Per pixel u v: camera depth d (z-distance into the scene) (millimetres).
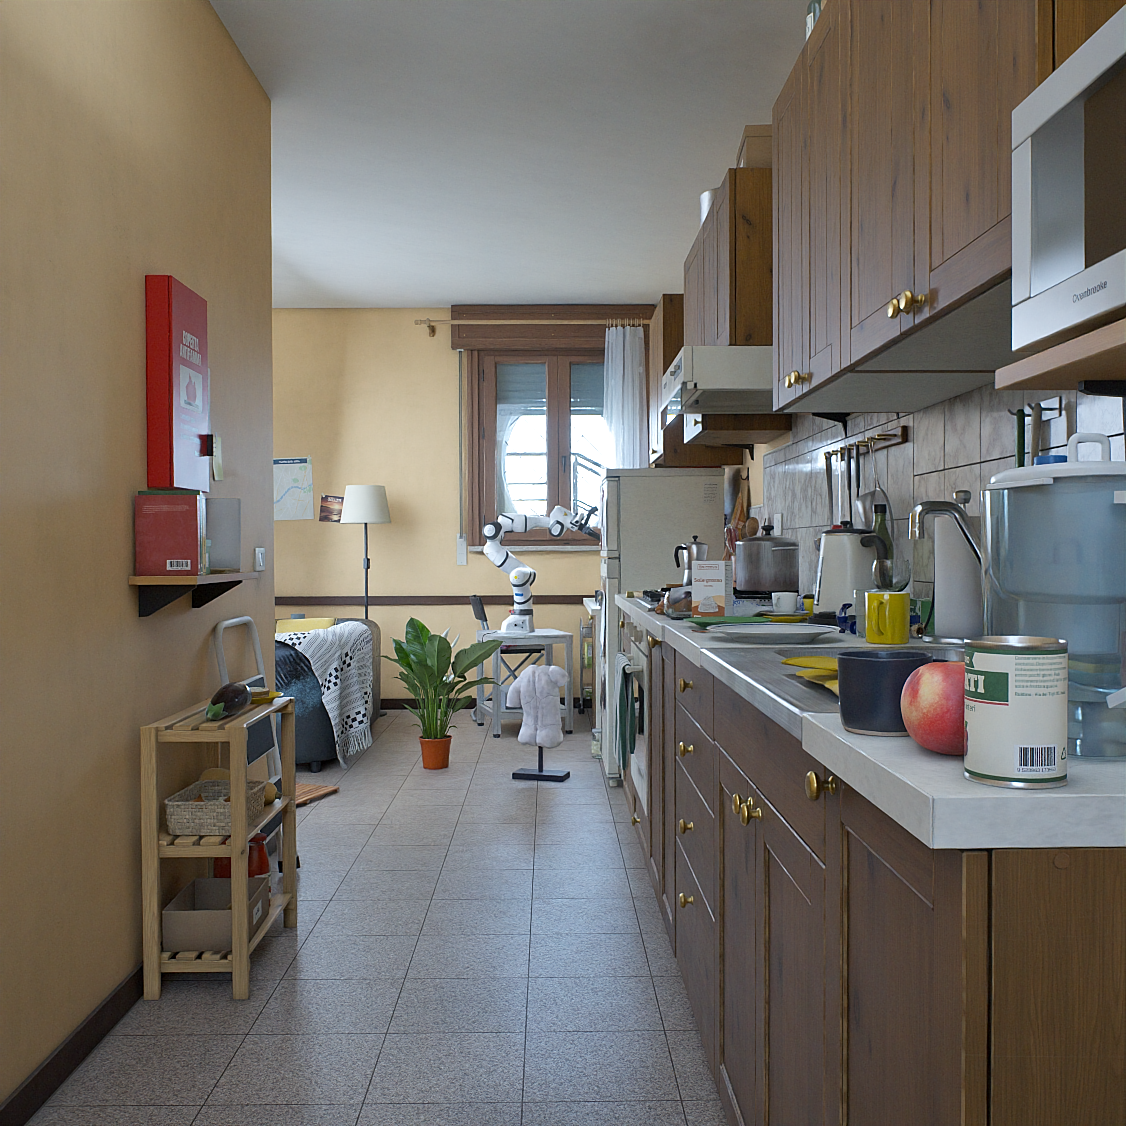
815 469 3534
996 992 788
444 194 5019
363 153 4493
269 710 2874
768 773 1490
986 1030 790
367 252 5990
